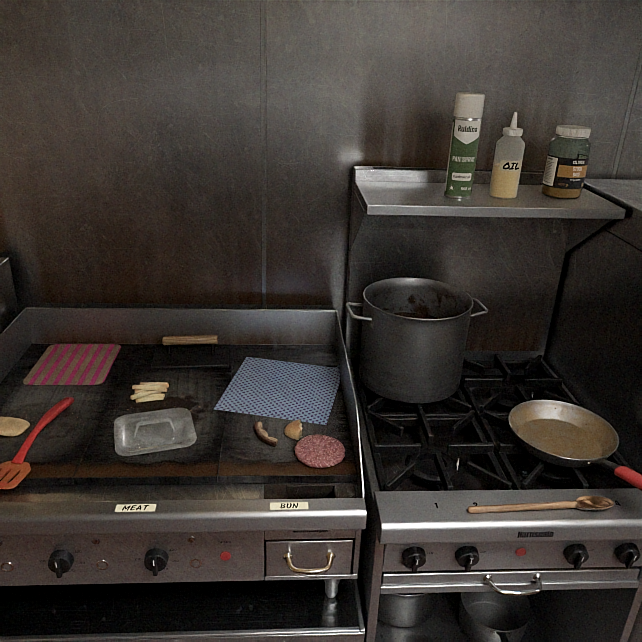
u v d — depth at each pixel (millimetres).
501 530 1205
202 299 1850
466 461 1513
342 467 1333
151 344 1823
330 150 1689
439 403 1751
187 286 1830
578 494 1286
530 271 1771
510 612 1888
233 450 1374
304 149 1683
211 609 1368
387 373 1558
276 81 1607
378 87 1627
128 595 1394
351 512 1206
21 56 1548
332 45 1578
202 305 1859
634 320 1431
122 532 1189
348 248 1810
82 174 1677
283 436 1428
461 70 1622
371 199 1451
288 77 1604
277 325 1825
